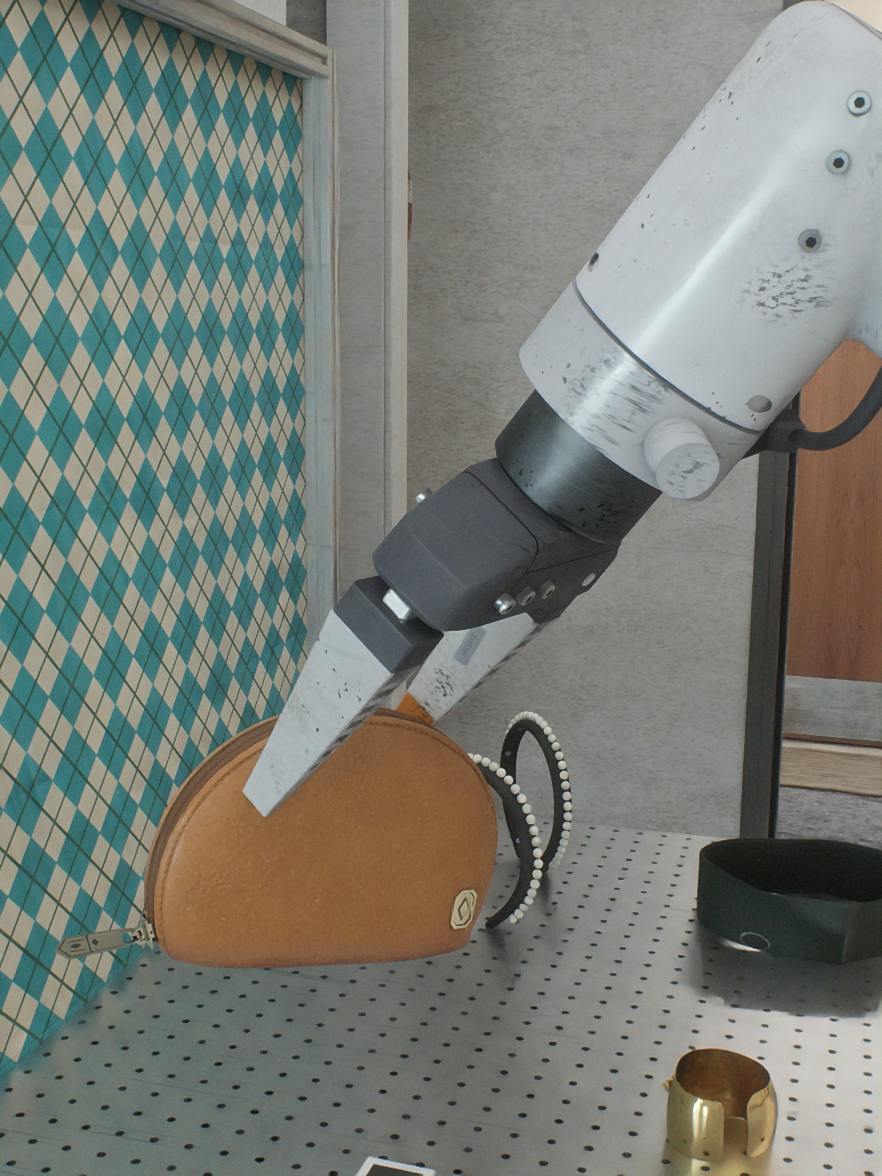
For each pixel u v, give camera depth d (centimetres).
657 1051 106.0
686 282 39.5
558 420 43.2
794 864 133.9
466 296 299.2
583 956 121.4
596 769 309.7
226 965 49.6
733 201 38.6
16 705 100.4
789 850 133.6
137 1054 105.1
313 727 45.5
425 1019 110.5
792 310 39.3
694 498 43.3
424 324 303.0
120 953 117.6
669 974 118.2
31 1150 93.1
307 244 146.3
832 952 120.0
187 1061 104.2
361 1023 109.8
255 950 49.7
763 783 298.0
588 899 133.0
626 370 40.6
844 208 37.8
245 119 131.1
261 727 49.6
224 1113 97.5
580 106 285.2
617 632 302.7
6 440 97.2
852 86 36.8
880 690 470.7
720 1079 97.4
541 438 43.5
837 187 37.6
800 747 472.9
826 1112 98.2
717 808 303.2
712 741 300.9
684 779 304.2
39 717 103.4
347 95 194.6
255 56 130.2
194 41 120.4
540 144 289.0
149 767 120.6
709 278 39.2
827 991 115.5
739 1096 97.3
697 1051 96.6
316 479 151.2
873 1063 104.6
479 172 293.7
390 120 194.1
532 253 293.5
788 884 134.3
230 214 129.3
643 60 280.1
